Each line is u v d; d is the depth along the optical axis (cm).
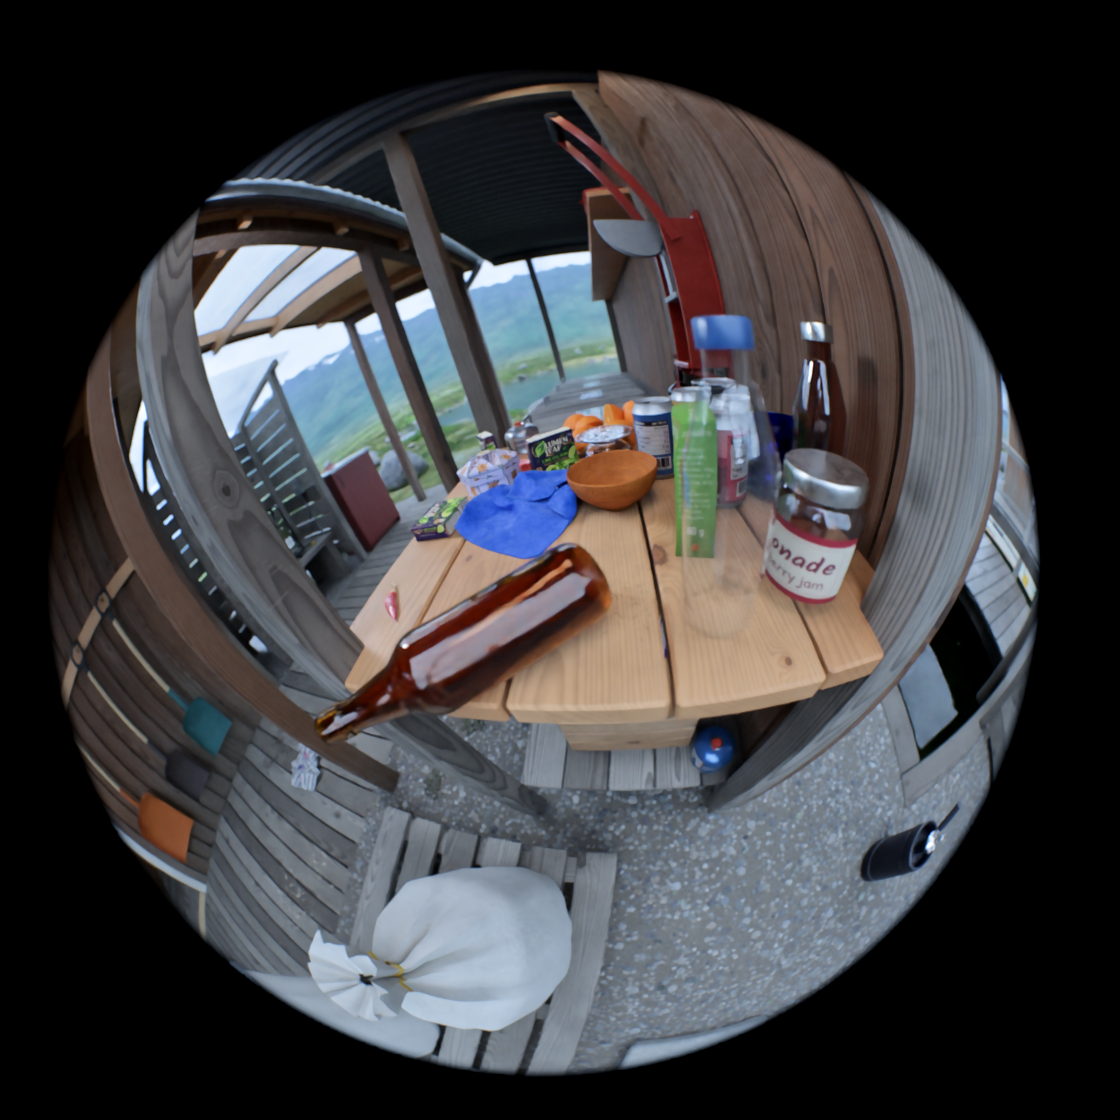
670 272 37.1
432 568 40.3
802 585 17.7
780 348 26.4
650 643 22.5
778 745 31.3
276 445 191.9
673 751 65.5
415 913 24.7
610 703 19.7
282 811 82.0
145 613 63.5
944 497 6.1
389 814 74.6
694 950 29.5
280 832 72.3
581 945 36.0
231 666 47.5
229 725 102.5
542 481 48.4
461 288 189.4
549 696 21.4
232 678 47.0
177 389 8.6
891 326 6.7
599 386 163.6
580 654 23.7
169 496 81.5
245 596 19.6
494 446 66.7
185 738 70.9
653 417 36.7
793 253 12.7
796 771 33.3
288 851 64.9
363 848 72.1
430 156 31.3
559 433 50.5
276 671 168.4
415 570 41.2
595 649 23.6
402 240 97.6
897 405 10.7
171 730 63.1
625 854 62.3
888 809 29.4
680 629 22.6
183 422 10.3
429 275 51.0
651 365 122.9
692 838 59.8
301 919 36.8
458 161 39.8
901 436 11.5
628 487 32.9
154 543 28.3
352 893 55.2
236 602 133.3
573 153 21.4
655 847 61.4
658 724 57.6
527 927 27.8
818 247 8.6
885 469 15.0
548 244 159.0
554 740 77.4
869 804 36.5
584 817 74.9
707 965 22.9
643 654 22.0
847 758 53.5
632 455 40.2
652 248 34.3
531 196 81.5
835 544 14.3
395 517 308.6
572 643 24.7
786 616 19.9
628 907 48.3
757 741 51.6
